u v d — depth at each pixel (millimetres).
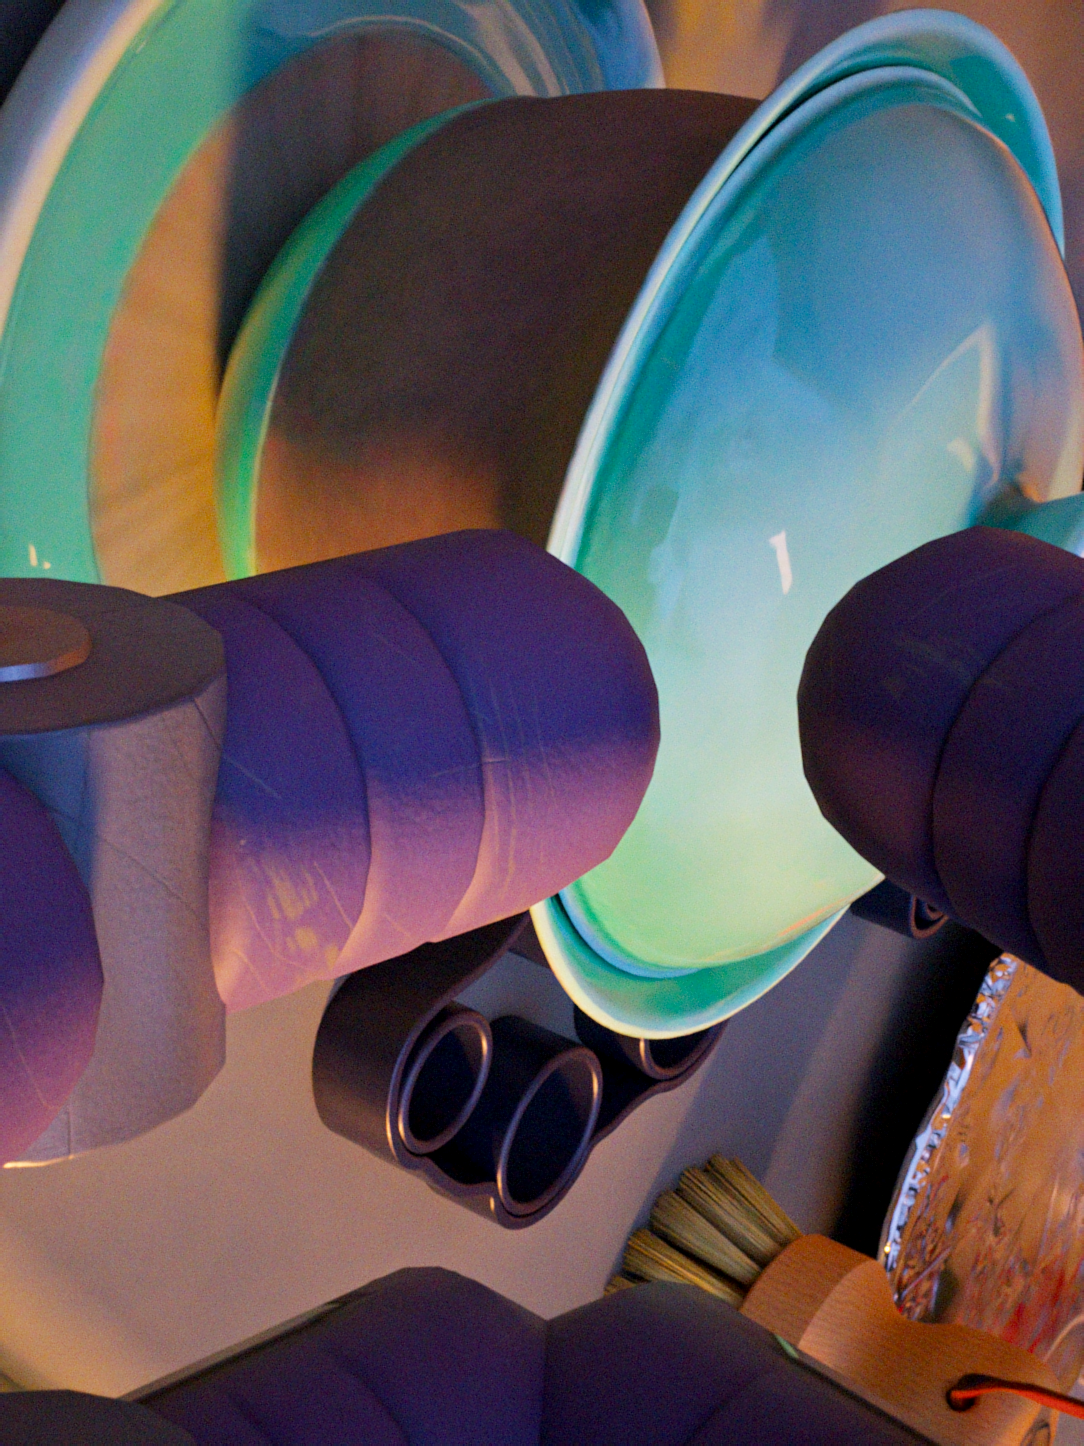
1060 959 114
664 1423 131
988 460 219
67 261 224
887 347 205
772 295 200
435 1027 317
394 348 216
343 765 108
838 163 207
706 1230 420
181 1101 107
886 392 205
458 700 113
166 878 102
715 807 211
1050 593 119
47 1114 98
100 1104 103
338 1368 133
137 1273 300
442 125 234
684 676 203
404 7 252
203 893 105
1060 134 422
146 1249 300
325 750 108
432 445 212
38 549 233
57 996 94
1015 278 219
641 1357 135
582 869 122
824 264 203
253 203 243
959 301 211
